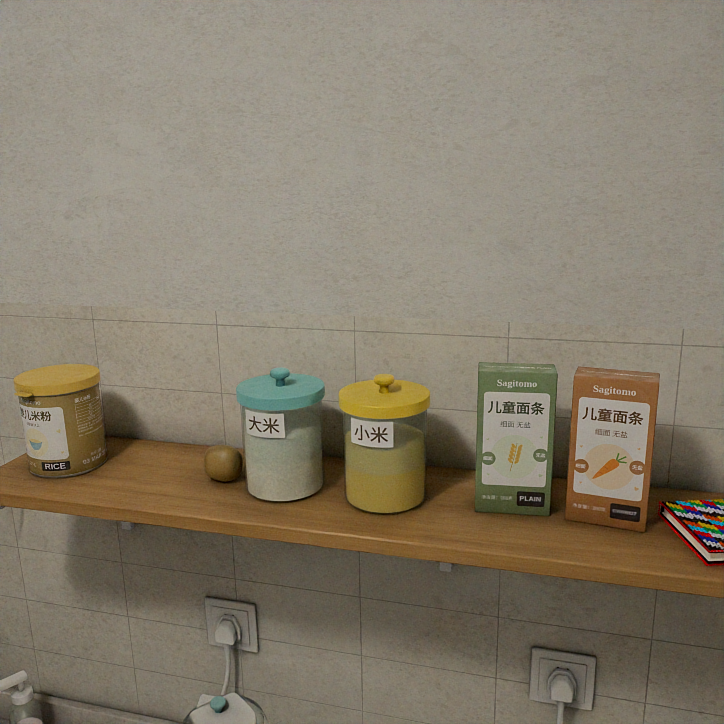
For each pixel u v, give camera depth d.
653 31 0.760
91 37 0.932
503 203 0.847
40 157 0.997
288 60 0.871
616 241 0.824
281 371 0.851
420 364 0.926
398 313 0.916
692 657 0.930
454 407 0.929
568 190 0.824
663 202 0.800
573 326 0.862
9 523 1.191
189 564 1.112
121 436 1.084
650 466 0.750
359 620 1.054
